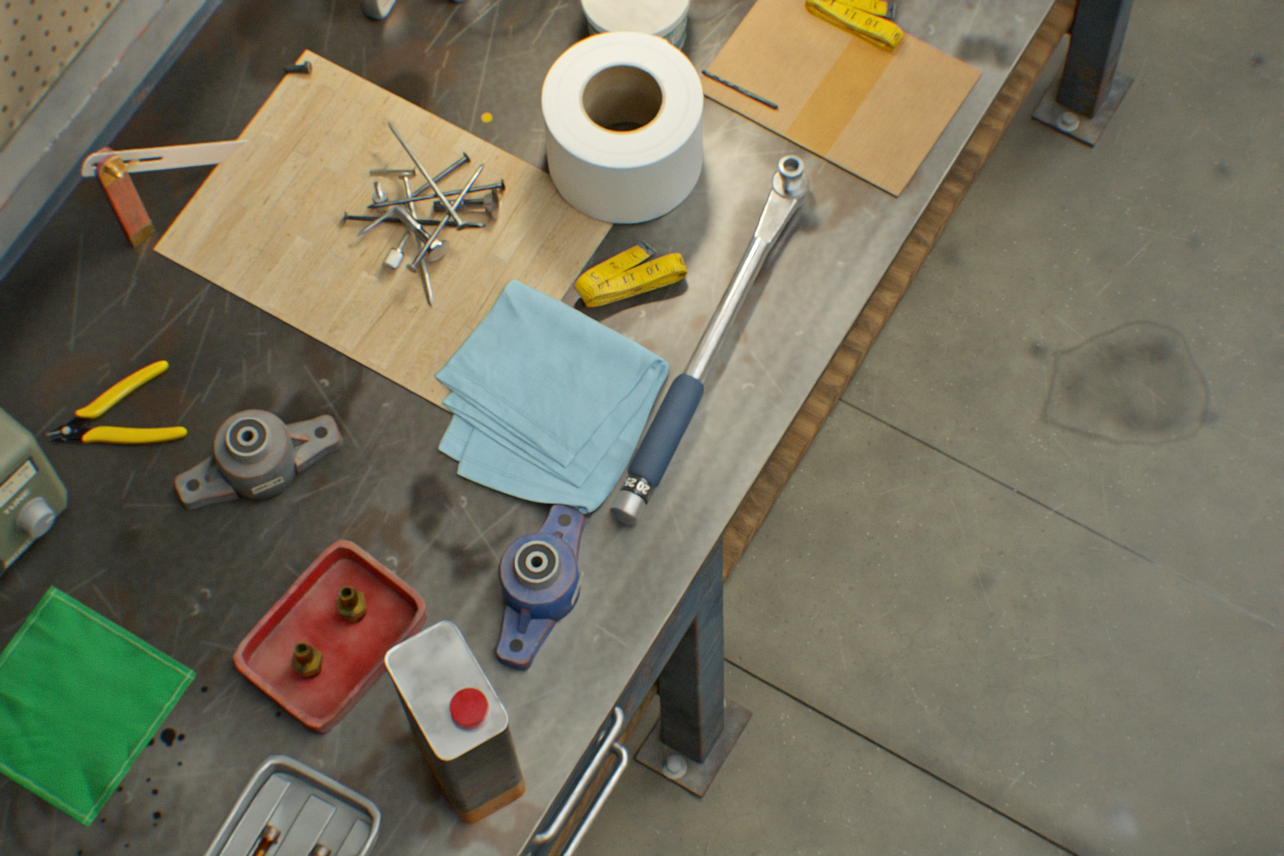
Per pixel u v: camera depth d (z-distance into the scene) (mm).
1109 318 3306
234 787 2132
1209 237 3354
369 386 2293
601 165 2263
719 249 2343
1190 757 3042
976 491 3204
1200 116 3436
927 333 3305
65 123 2281
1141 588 3139
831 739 3067
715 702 2916
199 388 2298
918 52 2426
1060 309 3314
